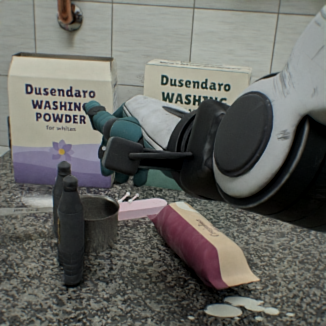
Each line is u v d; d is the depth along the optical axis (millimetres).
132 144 249
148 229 696
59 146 799
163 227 632
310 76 211
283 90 223
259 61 878
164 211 639
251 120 229
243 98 242
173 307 530
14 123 787
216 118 277
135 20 880
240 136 233
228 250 547
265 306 541
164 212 638
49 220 706
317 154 214
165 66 764
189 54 890
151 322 504
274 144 217
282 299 555
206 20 864
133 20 881
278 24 851
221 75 750
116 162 248
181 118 326
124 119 386
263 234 701
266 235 699
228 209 775
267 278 594
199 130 290
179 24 873
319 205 229
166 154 255
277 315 527
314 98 205
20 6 898
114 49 904
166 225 624
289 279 594
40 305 521
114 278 576
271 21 850
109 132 396
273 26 853
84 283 563
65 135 791
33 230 675
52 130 789
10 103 775
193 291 560
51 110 776
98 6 880
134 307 526
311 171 216
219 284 528
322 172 218
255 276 550
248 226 722
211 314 521
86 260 610
